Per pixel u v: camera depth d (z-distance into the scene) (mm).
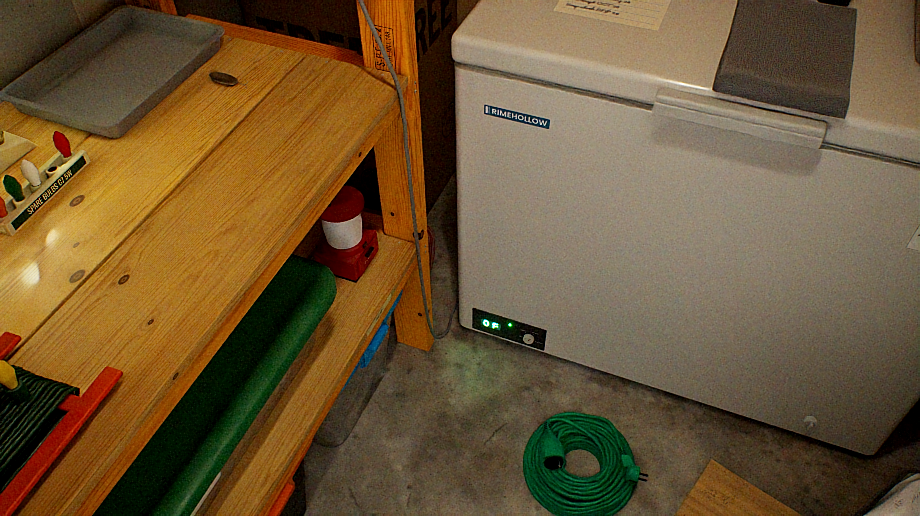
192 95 1269
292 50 1396
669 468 1682
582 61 1252
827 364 1515
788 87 1143
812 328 1464
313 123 1213
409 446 1727
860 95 1175
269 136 1191
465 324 1905
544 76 1292
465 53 1322
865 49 1263
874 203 1224
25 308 958
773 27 1275
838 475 1666
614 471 1620
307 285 1325
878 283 1331
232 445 1121
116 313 951
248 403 1155
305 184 1113
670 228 1427
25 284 986
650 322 1632
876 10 1348
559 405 1796
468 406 1797
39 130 1209
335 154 1159
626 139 1325
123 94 1268
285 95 1266
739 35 1263
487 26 1326
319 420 1366
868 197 1221
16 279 992
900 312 1356
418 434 1748
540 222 1550
